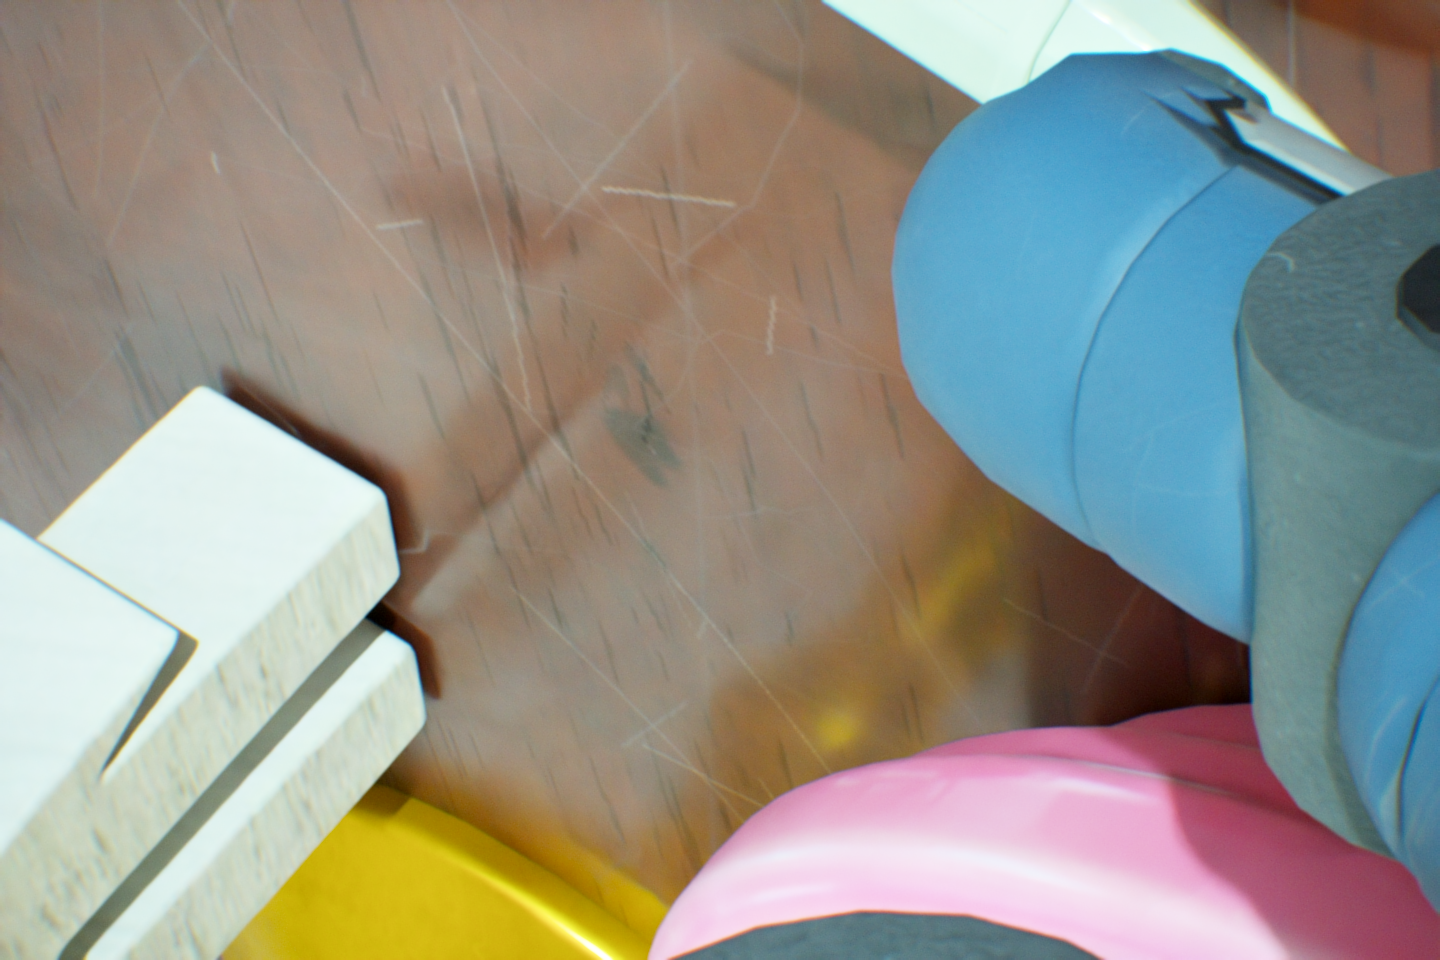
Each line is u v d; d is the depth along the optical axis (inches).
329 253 10.25
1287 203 4.87
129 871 10.80
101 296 11.47
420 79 9.22
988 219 5.12
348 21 9.24
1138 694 9.20
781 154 8.43
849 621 9.89
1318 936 7.23
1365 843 4.80
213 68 9.88
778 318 8.97
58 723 10.22
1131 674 9.15
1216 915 7.35
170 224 10.77
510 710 11.81
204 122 10.15
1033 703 9.58
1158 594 8.79
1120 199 4.99
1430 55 6.78
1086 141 5.09
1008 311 5.06
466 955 12.73
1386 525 4.45
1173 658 8.96
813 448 9.33
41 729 10.22
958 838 7.89
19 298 11.91
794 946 3.14
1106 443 4.93
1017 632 9.36
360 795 12.01
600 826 12.04
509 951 12.62
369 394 10.75
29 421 12.65
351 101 9.53
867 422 9.07
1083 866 7.60
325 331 10.63
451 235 9.72
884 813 8.17
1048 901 7.62
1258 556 4.76
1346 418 4.42
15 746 10.20
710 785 11.25
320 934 13.28
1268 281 4.70
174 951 11.34
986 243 5.11
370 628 11.83
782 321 8.97
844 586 9.77
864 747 10.39
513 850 12.70
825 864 8.23
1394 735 4.36
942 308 5.18
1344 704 4.48
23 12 10.37
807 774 10.76
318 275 10.40
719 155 8.60
